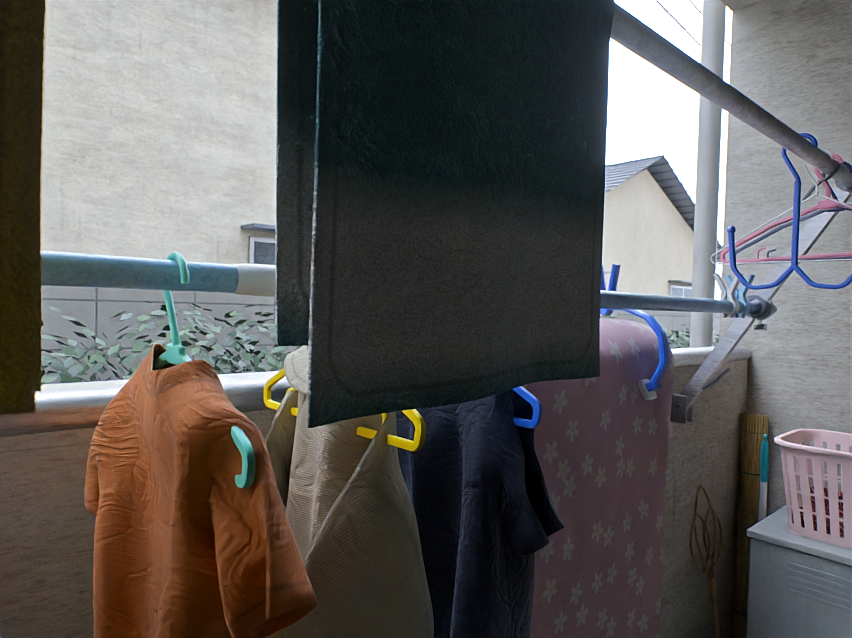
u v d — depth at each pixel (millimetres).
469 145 436
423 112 410
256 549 409
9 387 259
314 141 413
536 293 510
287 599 383
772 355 1989
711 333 2150
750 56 2045
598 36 556
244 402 785
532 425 635
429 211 416
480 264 447
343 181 370
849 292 1829
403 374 412
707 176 2135
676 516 1707
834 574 1521
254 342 2558
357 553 522
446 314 427
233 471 424
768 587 1635
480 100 443
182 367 465
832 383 1861
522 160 484
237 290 543
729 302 1323
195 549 412
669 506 1674
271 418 821
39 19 261
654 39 657
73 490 659
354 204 379
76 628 666
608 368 1292
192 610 400
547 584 1177
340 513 525
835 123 1859
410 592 532
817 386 1891
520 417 672
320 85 350
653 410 1473
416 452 699
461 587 635
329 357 368
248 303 2844
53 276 441
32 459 632
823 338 1880
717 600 1940
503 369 472
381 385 403
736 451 2005
